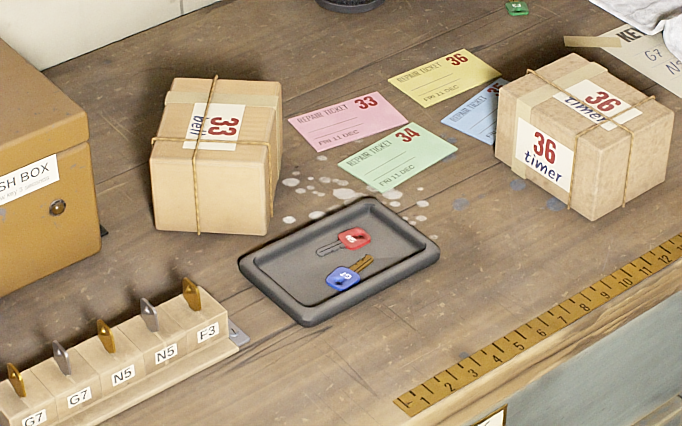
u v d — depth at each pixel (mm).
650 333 1378
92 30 1599
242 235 1361
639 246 1346
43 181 1256
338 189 1413
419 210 1388
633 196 1393
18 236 1269
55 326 1267
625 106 1374
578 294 1295
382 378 1218
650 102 1380
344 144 1469
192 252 1343
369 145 1468
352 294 1278
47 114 1247
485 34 1626
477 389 1218
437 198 1402
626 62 1583
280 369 1227
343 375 1221
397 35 1625
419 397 1200
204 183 1325
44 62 1580
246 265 1308
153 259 1335
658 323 1378
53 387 1163
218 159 1313
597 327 1292
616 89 1397
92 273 1321
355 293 1280
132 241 1355
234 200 1334
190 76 1564
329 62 1583
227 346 1240
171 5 1651
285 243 1332
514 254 1339
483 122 1493
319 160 1449
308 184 1419
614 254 1338
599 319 1288
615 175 1355
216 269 1325
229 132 1343
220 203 1337
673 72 1568
